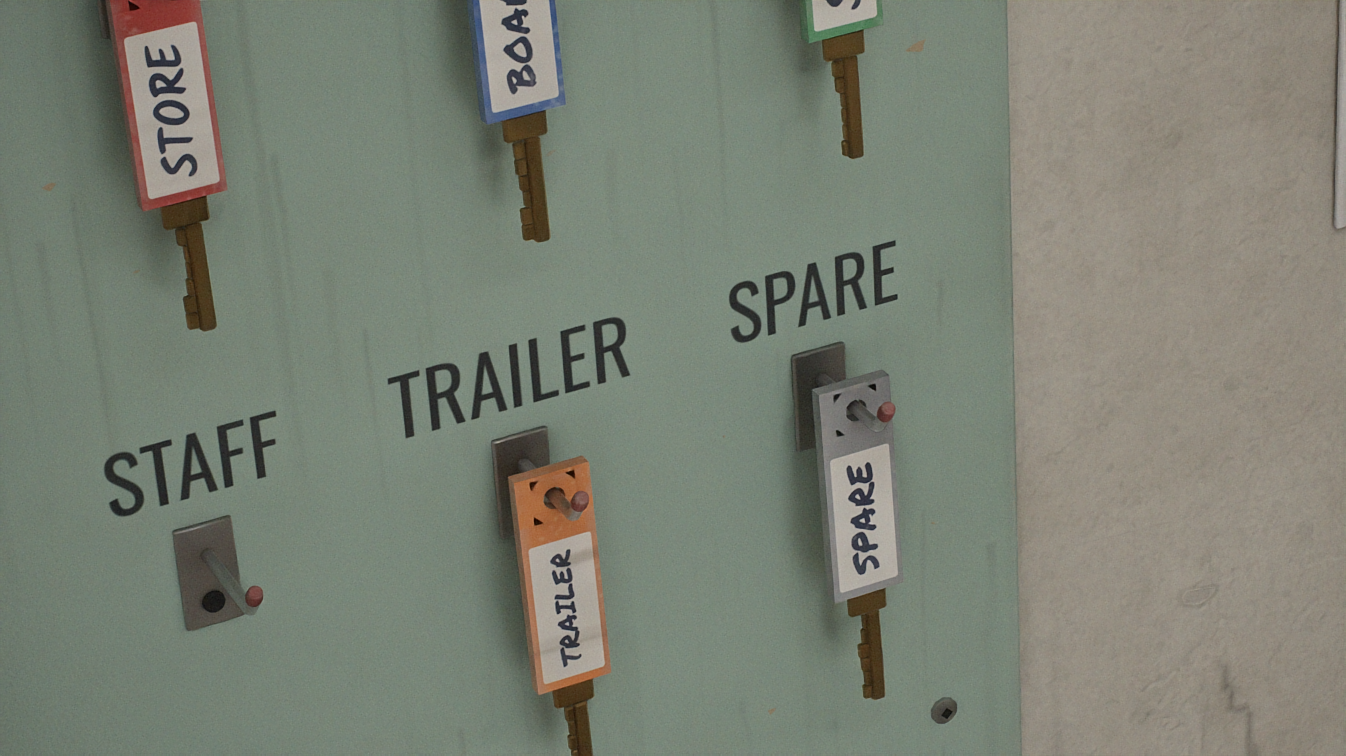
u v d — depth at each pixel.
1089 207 1.276
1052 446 1.313
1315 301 1.336
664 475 1.205
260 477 1.141
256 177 1.100
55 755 1.152
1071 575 1.341
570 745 1.195
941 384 1.237
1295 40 1.284
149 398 1.115
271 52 1.085
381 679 1.191
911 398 1.234
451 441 1.166
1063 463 1.318
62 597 1.130
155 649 1.151
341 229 1.119
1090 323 1.297
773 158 1.173
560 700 1.187
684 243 1.172
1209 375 1.329
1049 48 1.242
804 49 1.161
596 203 1.152
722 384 1.200
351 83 1.100
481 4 1.075
